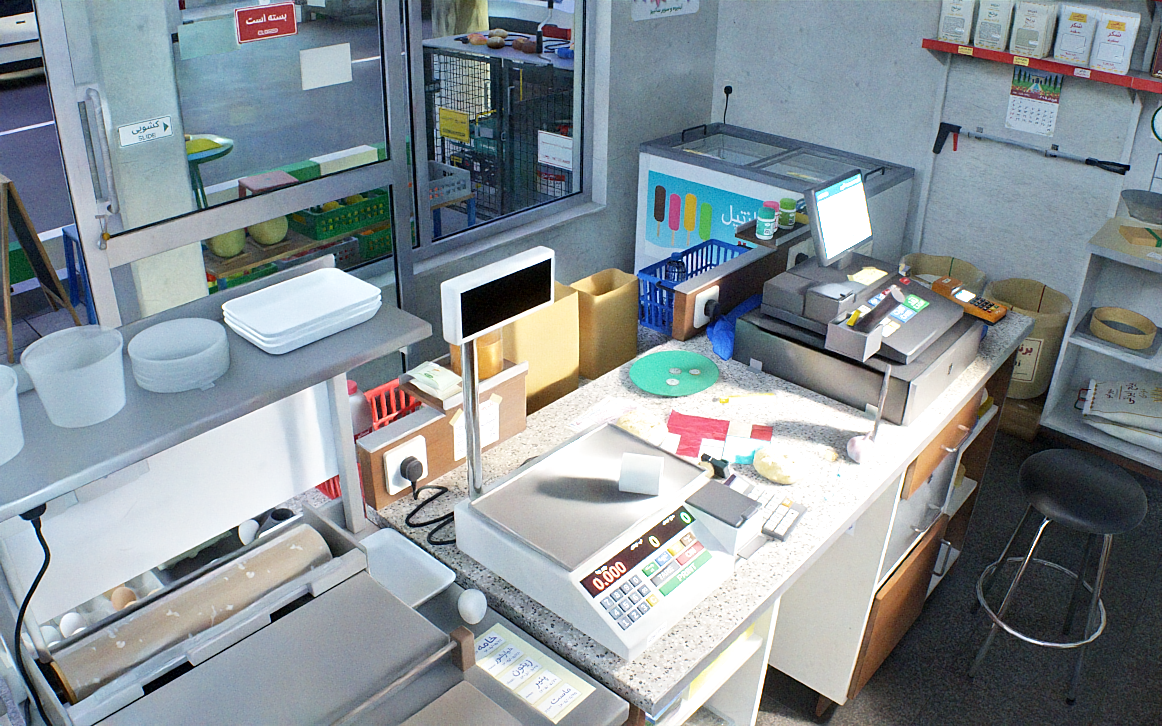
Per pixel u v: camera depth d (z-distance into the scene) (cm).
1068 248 342.9
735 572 142.5
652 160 394.5
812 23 388.2
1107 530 198.2
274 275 123.7
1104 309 329.2
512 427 175.5
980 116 349.9
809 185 346.6
